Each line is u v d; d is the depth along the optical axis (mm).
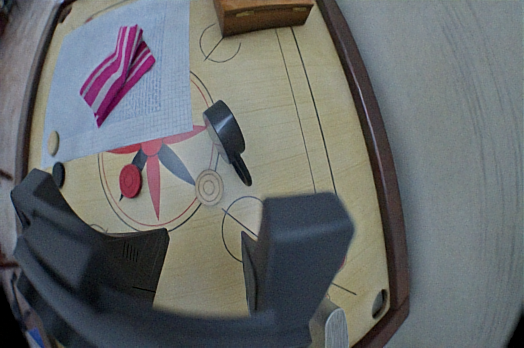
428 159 198
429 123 192
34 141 97
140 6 209
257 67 232
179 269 146
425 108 197
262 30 252
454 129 149
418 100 208
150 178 162
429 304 159
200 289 147
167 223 156
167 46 205
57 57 139
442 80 160
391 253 200
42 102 115
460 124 138
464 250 116
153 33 204
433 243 178
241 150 165
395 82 248
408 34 203
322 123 236
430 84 182
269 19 238
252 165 197
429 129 193
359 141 248
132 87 178
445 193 165
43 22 543
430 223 189
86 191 129
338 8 298
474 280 82
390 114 268
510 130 55
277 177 201
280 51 250
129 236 71
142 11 208
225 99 208
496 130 79
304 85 245
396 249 198
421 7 167
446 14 129
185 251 154
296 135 221
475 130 114
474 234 103
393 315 169
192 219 165
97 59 169
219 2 205
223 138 147
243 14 206
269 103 222
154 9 214
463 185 133
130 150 161
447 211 159
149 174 162
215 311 144
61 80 138
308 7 247
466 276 100
